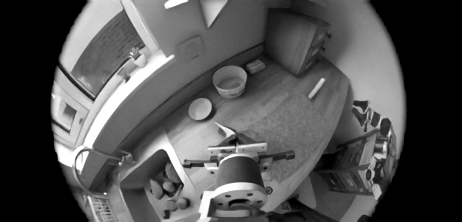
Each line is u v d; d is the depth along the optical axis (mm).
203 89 524
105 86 263
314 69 517
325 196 699
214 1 183
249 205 76
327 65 528
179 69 380
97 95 250
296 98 436
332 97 412
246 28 419
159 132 445
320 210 614
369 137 370
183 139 419
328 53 521
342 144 724
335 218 417
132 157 384
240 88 424
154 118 428
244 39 467
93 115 252
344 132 690
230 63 512
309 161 308
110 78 277
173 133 437
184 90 449
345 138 694
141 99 340
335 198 616
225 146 155
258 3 327
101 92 255
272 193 282
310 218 218
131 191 367
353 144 591
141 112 375
